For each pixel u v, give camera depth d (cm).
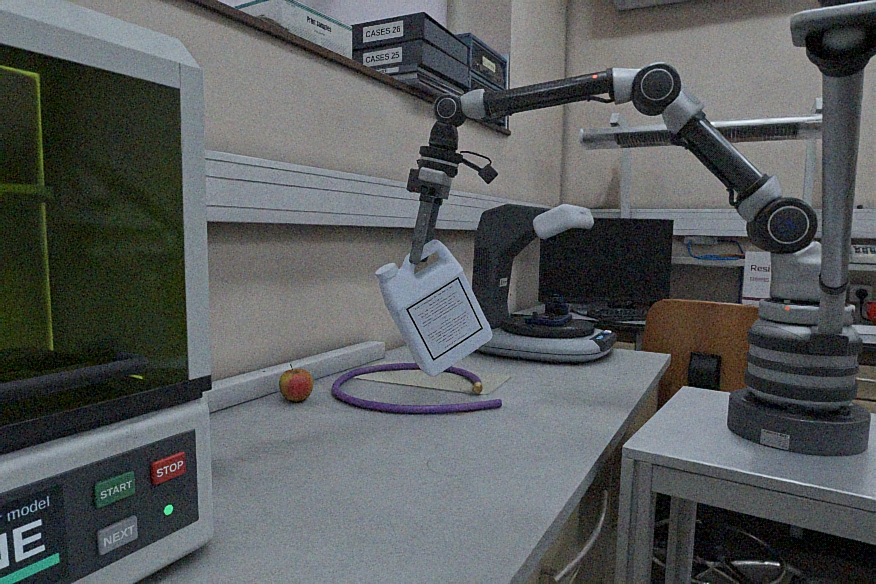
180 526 50.5
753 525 226.7
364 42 155.4
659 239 231.8
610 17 260.4
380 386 115.5
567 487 70.1
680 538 107.7
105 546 43.9
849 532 63.1
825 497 64.0
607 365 137.6
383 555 54.5
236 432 87.4
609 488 100.4
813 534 219.7
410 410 97.4
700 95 246.0
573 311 233.6
